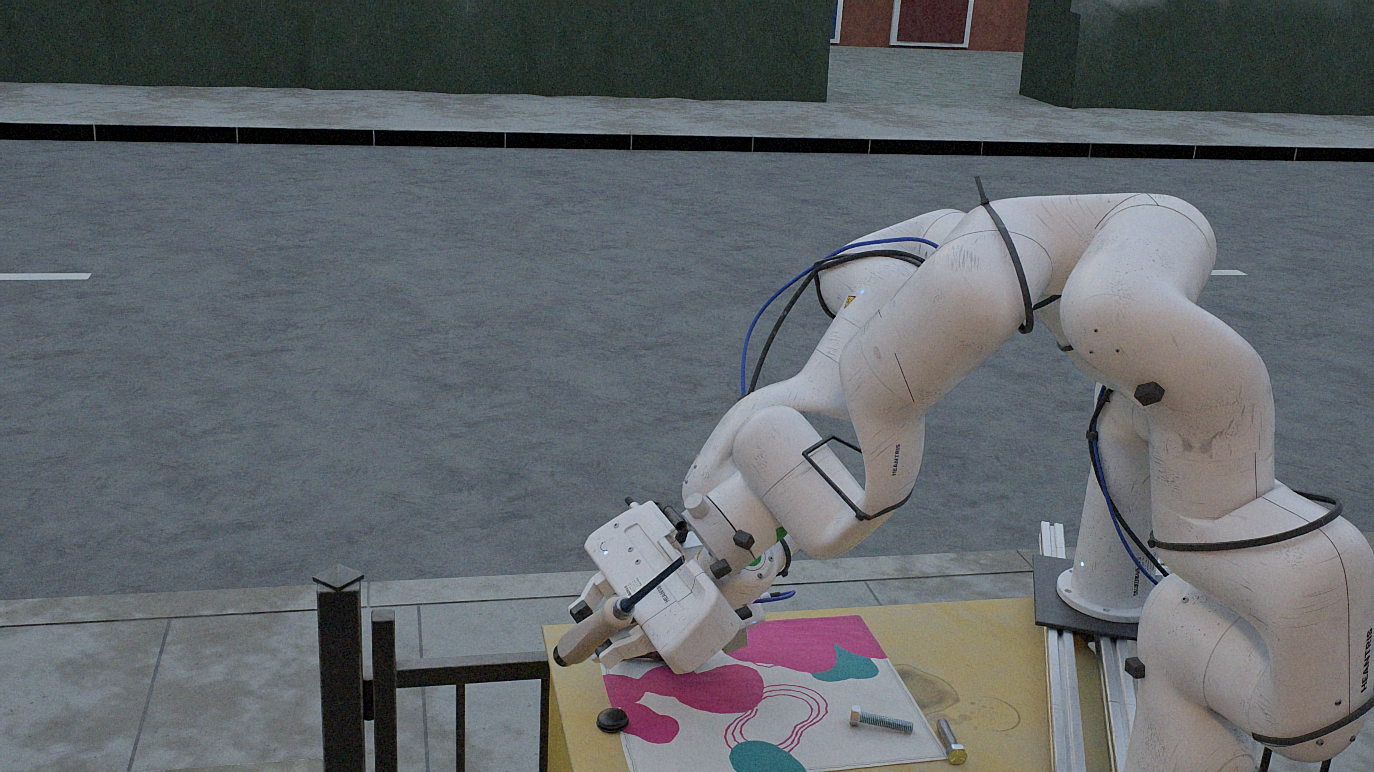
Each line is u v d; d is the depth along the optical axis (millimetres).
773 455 1162
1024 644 1624
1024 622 1674
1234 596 943
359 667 1648
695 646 1168
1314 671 929
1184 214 973
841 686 1514
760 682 1513
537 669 1715
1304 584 902
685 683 1503
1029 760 1407
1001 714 1483
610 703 1459
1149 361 894
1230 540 941
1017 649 1613
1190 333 881
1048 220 1034
